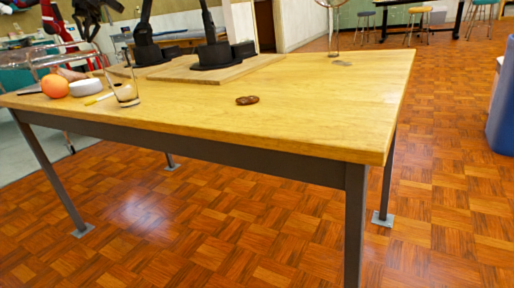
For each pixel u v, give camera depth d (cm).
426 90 268.8
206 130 53.7
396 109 49.8
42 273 123.0
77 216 140.9
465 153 165.0
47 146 262.4
